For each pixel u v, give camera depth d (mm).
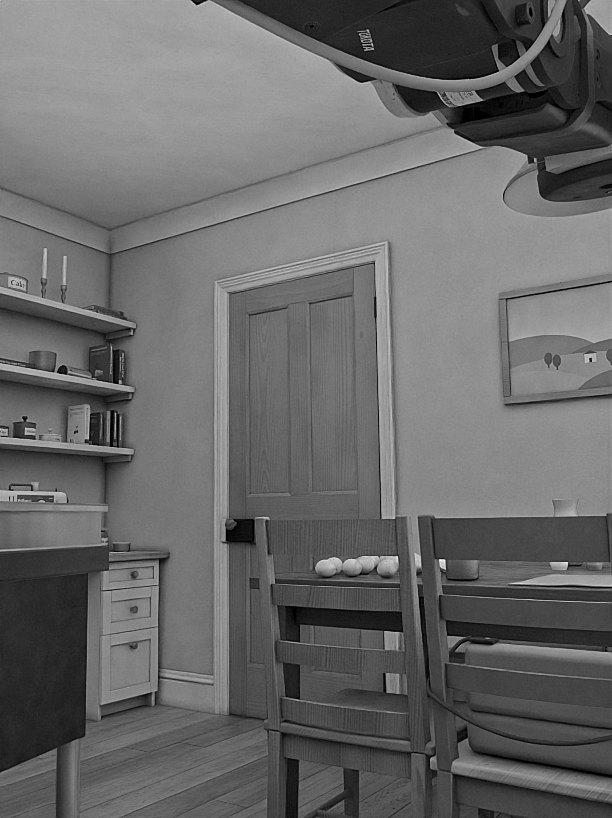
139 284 4224
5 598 1204
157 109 3024
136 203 3926
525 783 1330
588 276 2878
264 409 3669
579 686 1273
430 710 1797
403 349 3279
